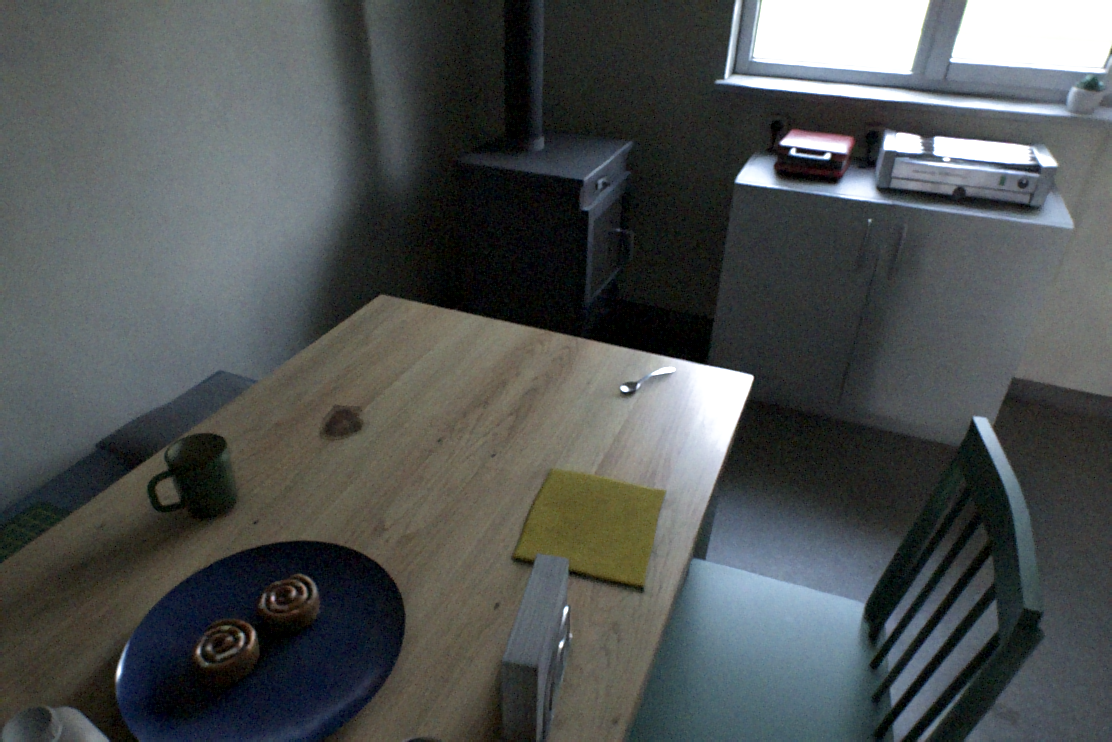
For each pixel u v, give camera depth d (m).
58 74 1.495
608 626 0.932
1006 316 2.218
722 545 2.105
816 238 2.315
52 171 1.525
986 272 2.181
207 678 0.834
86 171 1.590
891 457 2.458
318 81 2.175
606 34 2.690
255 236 2.078
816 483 2.339
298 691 0.841
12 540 1.430
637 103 2.765
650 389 1.384
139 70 1.651
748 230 2.383
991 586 0.944
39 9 1.437
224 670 0.832
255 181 2.033
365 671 0.852
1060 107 2.345
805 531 2.160
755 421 2.611
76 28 1.508
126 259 1.723
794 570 2.033
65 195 1.560
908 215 2.186
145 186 1.727
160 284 1.823
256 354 2.185
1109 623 1.912
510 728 0.789
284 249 2.196
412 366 1.433
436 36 2.683
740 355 2.605
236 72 1.895
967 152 2.209
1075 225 2.429
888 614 1.254
